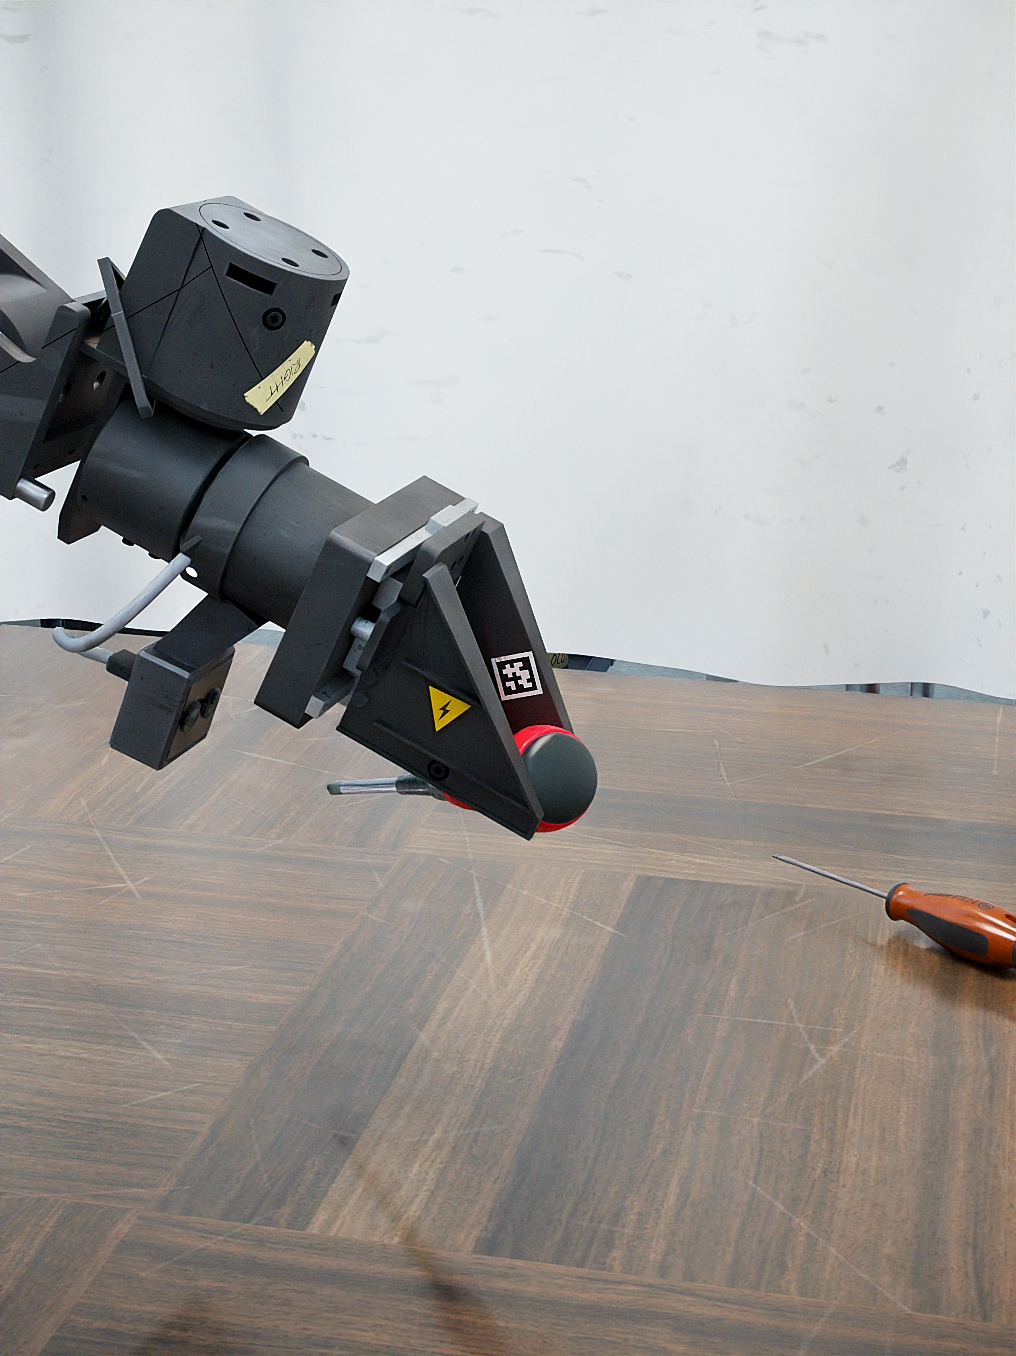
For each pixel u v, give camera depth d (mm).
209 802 1179
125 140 1396
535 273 1384
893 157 1310
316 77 1362
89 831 1136
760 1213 795
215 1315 729
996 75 1284
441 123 1363
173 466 810
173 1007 945
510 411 1409
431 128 1364
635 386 1383
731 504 1375
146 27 1378
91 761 1237
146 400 793
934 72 1294
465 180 1371
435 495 845
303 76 1365
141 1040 915
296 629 784
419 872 1092
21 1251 763
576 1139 843
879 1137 849
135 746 850
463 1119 856
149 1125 848
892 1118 863
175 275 786
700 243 1343
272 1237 774
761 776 1233
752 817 1172
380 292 1393
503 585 837
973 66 1288
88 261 1423
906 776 1237
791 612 1380
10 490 816
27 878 1076
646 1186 811
